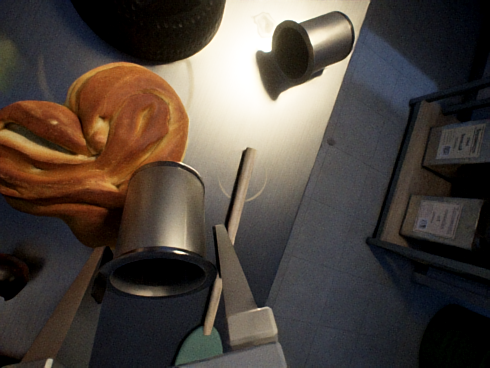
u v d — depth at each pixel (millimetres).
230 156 276
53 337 107
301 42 297
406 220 1422
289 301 1304
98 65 229
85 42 224
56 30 216
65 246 224
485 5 1814
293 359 1323
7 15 204
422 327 1680
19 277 191
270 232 296
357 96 1424
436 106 1518
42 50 213
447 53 1690
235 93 276
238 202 269
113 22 205
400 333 1606
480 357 1415
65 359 105
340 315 1427
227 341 98
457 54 1728
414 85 1586
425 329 1692
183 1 201
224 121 273
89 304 129
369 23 1441
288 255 1293
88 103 185
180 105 219
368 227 1481
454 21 1707
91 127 186
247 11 278
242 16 276
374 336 1526
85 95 185
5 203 207
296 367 1331
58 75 218
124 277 152
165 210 144
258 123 287
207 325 262
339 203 1400
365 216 1470
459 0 1720
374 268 1508
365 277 1485
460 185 1584
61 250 223
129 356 245
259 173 289
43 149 184
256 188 288
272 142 294
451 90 1351
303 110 307
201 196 173
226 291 120
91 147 190
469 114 1694
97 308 135
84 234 201
